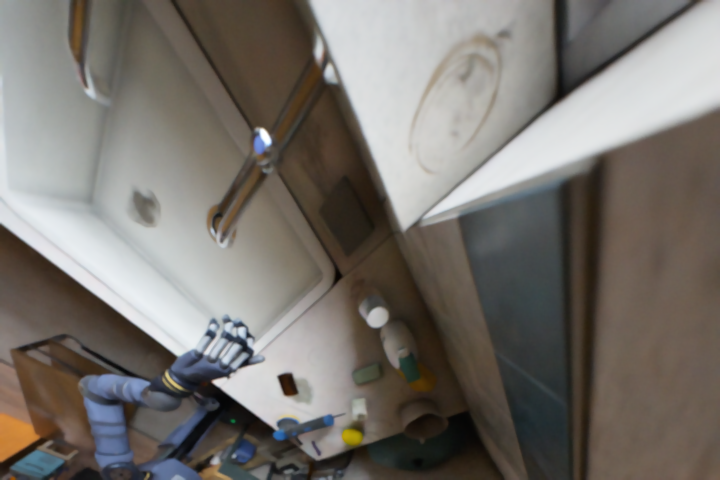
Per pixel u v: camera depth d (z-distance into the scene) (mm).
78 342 1569
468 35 187
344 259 472
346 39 195
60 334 1504
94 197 590
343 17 188
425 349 600
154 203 583
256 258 646
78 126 461
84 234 561
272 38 298
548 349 148
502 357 233
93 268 554
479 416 604
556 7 175
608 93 114
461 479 1018
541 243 109
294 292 702
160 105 461
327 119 341
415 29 188
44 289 1310
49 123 427
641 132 65
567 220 93
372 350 624
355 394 757
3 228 1093
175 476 925
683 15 122
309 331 607
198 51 310
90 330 1491
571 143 99
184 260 676
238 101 339
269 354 681
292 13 283
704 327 74
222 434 2252
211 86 330
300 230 442
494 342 231
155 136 495
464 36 187
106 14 376
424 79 205
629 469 147
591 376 136
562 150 100
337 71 208
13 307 1436
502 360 235
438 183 251
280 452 1787
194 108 458
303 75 254
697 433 94
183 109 461
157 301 653
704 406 86
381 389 725
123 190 572
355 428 894
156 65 426
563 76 194
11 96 372
